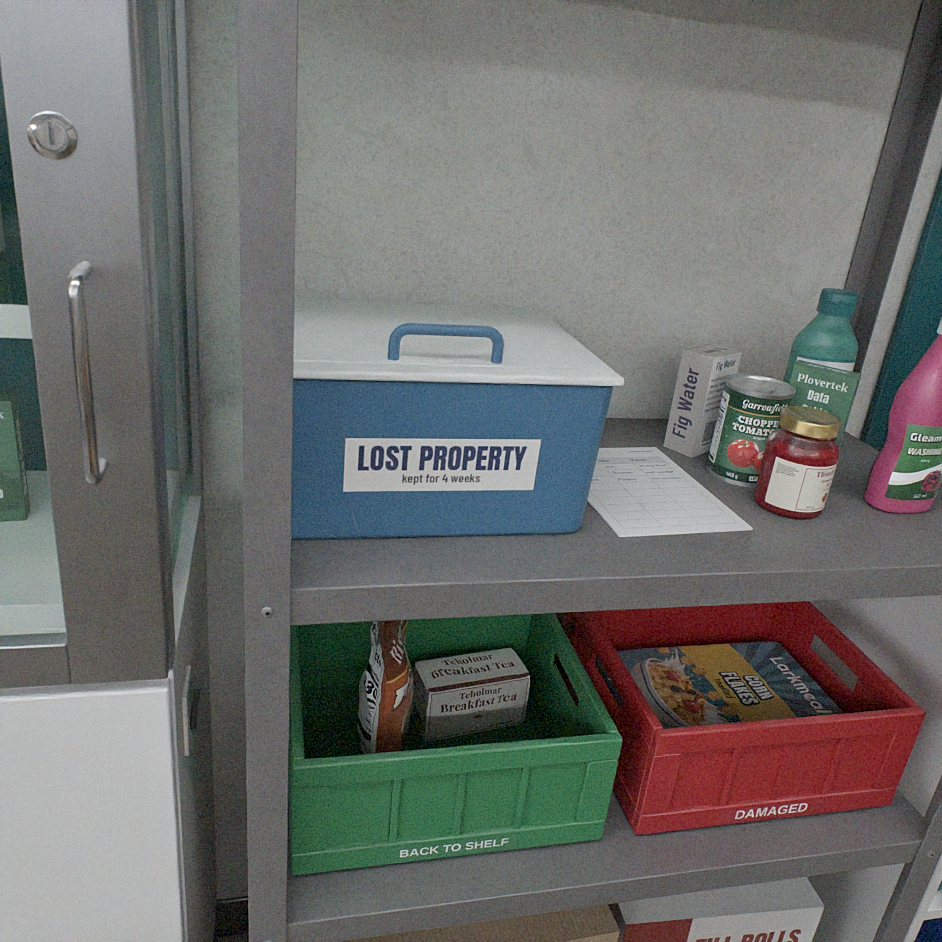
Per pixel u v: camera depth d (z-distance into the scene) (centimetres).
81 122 50.4
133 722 68.6
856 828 98.0
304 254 93.4
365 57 86.7
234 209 89.9
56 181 51.4
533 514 75.7
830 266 108.8
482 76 90.0
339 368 66.0
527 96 91.8
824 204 105.0
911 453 87.1
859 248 108.1
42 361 55.5
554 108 93.0
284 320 55.9
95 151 51.2
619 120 95.1
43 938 75.8
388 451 69.6
